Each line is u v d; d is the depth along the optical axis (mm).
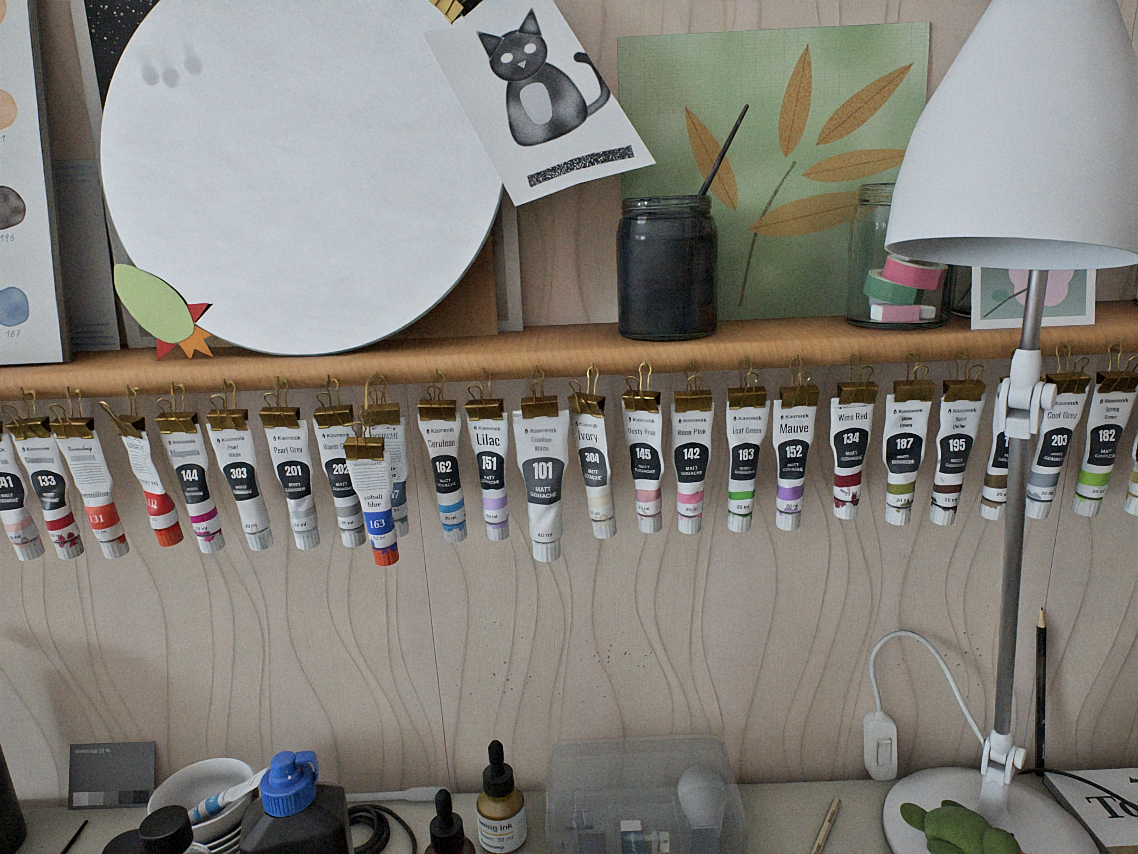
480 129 565
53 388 563
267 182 574
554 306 654
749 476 568
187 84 575
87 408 682
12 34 565
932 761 788
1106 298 650
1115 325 553
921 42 591
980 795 678
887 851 687
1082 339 550
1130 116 343
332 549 721
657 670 758
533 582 730
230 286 577
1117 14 359
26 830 750
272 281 575
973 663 754
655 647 751
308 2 569
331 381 555
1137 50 595
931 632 745
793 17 589
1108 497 703
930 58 597
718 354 554
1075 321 560
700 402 546
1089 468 567
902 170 401
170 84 576
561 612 740
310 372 559
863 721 771
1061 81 343
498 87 564
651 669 758
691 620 742
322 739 783
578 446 571
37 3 575
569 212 632
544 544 583
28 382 563
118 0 583
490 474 567
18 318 583
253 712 774
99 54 592
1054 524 711
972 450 690
